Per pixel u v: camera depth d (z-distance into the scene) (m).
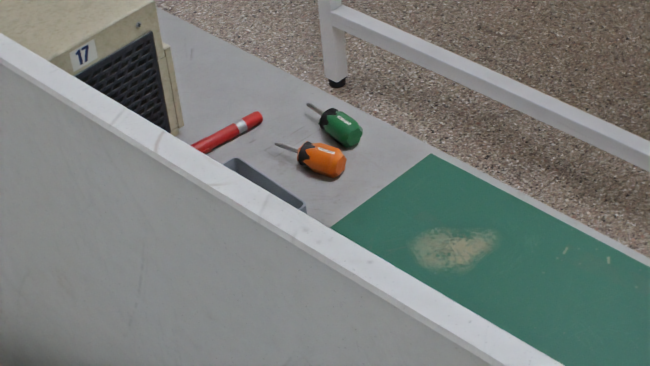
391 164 1.589
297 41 3.354
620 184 2.830
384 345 0.585
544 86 3.125
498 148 2.959
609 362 1.314
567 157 2.915
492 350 0.535
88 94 0.697
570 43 3.254
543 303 1.386
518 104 2.749
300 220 0.606
